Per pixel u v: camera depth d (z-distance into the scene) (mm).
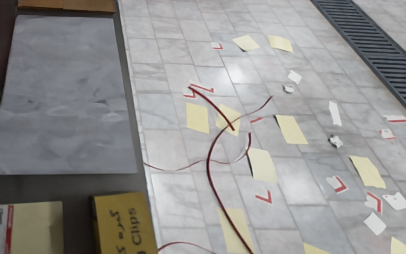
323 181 680
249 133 735
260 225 607
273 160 706
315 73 912
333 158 721
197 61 911
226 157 703
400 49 1018
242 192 650
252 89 851
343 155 728
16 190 433
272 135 753
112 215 362
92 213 409
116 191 442
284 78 889
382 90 883
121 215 362
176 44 957
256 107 809
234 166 689
